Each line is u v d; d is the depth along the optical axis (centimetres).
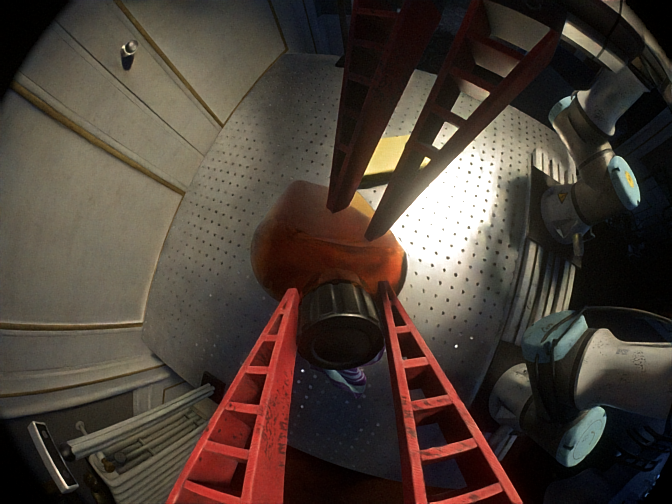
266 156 48.1
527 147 42.3
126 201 39.9
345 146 7.9
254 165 48.0
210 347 42.9
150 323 45.5
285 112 49.8
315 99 49.5
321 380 39.8
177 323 44.5
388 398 38.1
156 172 45.8
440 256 41.0
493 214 41.3
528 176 40.6
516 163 42.0
